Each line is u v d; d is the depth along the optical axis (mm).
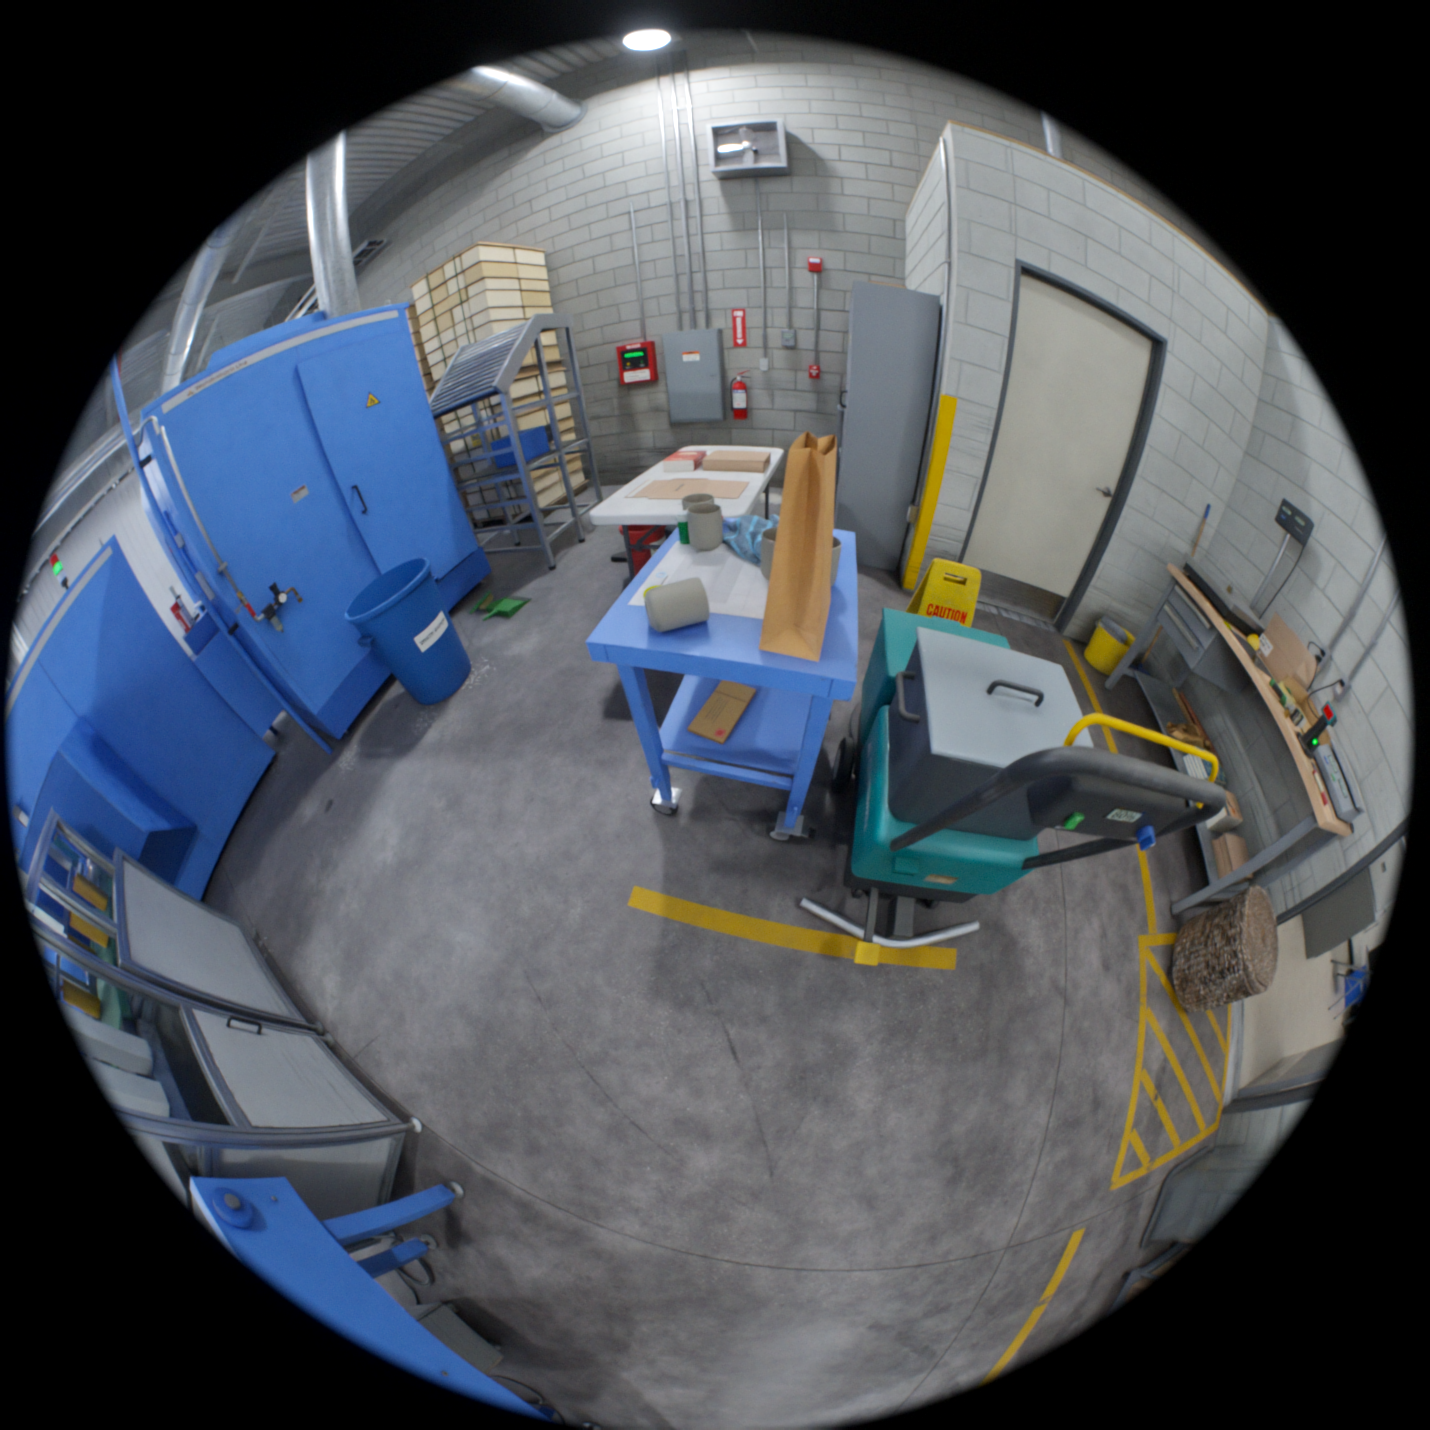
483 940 1079
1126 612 1558
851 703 1627
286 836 1290
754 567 837
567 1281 312
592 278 1895
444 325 1645
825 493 423
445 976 987
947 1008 870
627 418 3144
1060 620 1908
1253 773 658
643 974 1027
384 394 1128
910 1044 823
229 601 788
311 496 1039
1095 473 1156
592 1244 439
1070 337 673
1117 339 504
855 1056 829
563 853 1280
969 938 993
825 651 651
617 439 3354
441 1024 879
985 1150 532
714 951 1065
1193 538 937
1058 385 920
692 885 1198
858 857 867
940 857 724
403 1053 785
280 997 701
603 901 1173
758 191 1023
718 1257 425
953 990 901
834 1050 849
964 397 1183
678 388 2700
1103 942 851
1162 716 1196
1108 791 279
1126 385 669
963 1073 726
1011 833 684
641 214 1308
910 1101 709
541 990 988
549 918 1136
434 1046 826
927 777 632
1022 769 304
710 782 1431
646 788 1429
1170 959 687
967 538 1763
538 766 1513
